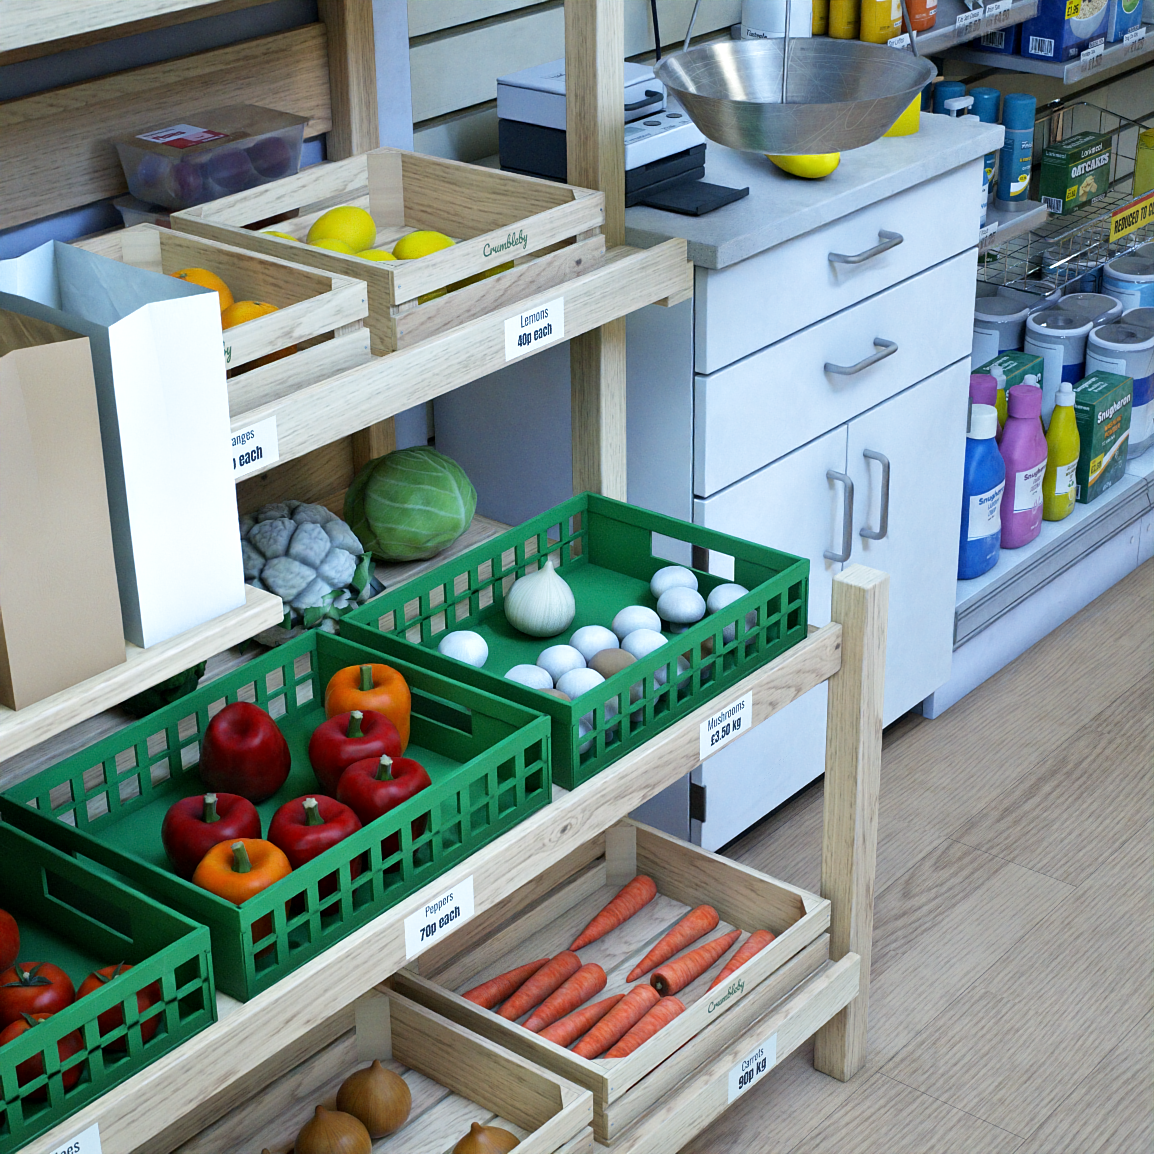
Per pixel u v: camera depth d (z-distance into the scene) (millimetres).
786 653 2274
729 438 2620
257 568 2297
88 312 1622
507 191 2279
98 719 2222
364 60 2519
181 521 1550
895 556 3012
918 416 2958
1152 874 2936
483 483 2839
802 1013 2404
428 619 2313
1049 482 3509
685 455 2609
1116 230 3623
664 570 2388
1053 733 3265
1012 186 3337
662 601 2337
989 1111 2520
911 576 3063
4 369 1407
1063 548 3488
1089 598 3630
